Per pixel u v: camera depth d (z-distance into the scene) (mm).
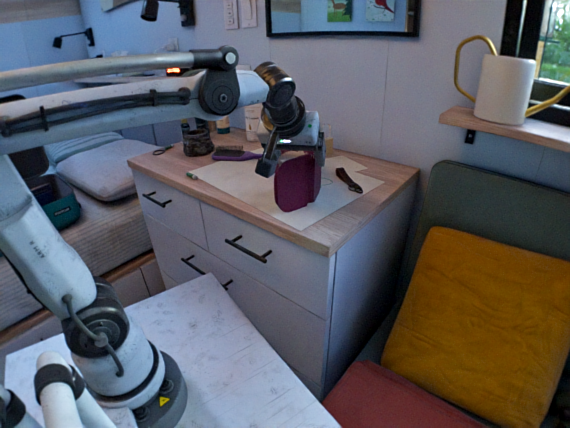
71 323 315
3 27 1452
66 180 1312
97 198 1129
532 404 492
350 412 582
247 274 759
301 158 591
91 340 333
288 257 627
